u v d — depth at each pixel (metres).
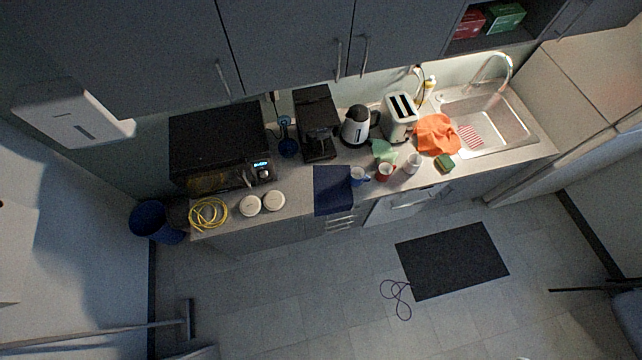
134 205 2.060
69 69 0.732
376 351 1.890
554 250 2.187
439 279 2.093
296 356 1.881
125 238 1.863
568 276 2.097
